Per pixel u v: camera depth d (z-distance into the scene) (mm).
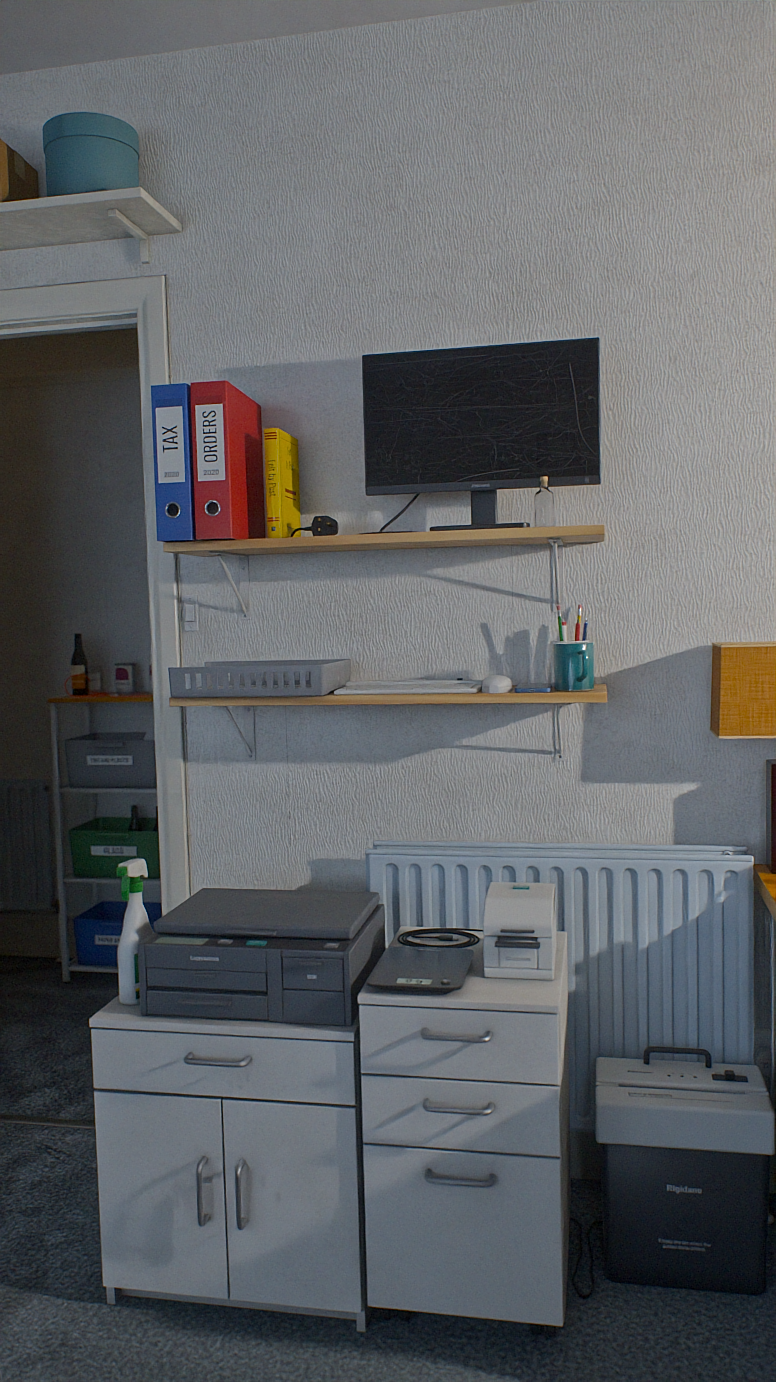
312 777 2530
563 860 2262
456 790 2465
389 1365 1865
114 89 2500
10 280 2586
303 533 2491
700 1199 2024
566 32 2295
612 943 2257
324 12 2323
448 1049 1854
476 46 2334
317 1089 1918
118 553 4022
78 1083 3032
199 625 2557
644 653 2360
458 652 2440
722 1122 1996
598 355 2182
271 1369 1863
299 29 2388
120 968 2053
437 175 2370
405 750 2481
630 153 2288
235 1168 1961
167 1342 1940
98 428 4000
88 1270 2160
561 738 2356
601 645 2377
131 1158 2001
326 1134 1921
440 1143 1870
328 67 2400
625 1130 2033
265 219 2453
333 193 2418
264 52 2425
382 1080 1882
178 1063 1967
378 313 2419
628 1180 2047
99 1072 2000
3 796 4123
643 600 2352
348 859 2528
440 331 2395
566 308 2338
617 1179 2051
